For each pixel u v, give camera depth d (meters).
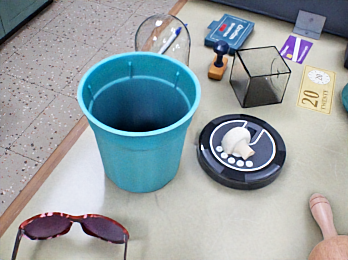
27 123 1.941
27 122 1.945
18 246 0.537
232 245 0.586
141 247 0.577
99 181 0.647
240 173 0.635
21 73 2.172
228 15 0.945
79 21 2.513
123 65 0.618
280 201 0.639
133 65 0.623
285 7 0.937
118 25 2.504
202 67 0.845
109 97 0.633
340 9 0.889
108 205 0.619
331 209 0.634
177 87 0.623
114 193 0.633
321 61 0.878
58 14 2.554
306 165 0.689
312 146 0.717
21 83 2.121
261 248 0.585
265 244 0.589
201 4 1.004
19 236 0.539
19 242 0.541
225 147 0.652
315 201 0.612
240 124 0.704
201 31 0.929
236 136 0.645
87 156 0.678
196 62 0.854
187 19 0.958
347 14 0.891
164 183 0.636
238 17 0.974
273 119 0.756
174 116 0.656
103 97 0.621
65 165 0.664
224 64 0.826
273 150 0.670
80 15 2.556
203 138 0.679
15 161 1.790
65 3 2.638
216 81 0.818
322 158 0.700
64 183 0.641
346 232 0.608
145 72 0.633
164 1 2.710
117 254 0.568
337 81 0.837
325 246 0.508
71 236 0.582
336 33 0.930
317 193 0.628
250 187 0.641
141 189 0.625
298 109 0.777
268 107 0.776
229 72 0.838
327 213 0.590
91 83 0.587
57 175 0.650
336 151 0.712
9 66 2.205
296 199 0.643
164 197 0.633
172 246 0.580
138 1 2.695
